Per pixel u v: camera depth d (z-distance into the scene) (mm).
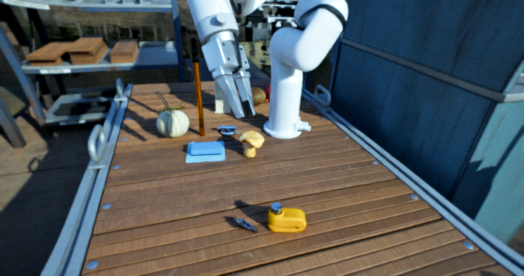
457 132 788
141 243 506
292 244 518
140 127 900
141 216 563
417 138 929
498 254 519
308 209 599
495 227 1014
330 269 476
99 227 533
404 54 941
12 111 1817
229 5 520
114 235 518
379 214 597
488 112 700
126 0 1861
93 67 1856
